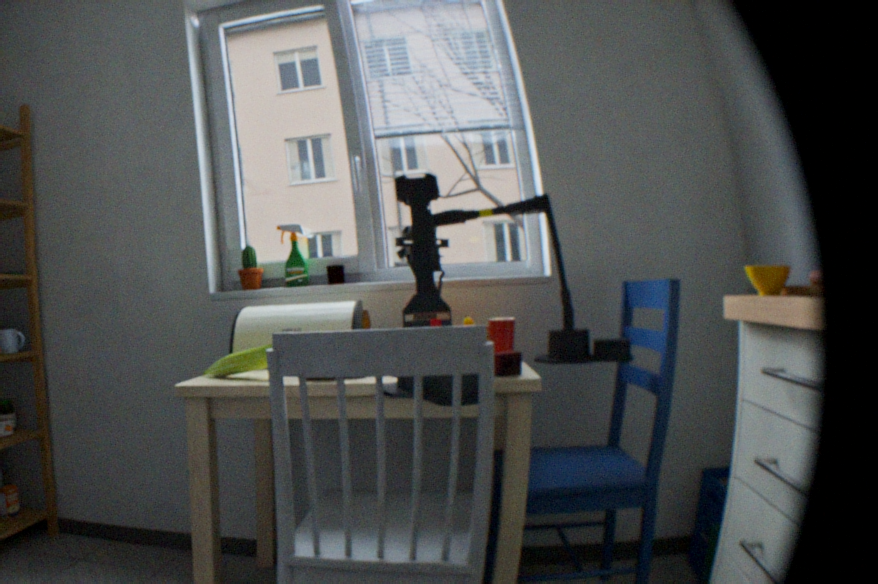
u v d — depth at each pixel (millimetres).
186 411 1568
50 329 2546
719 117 1212
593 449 1429
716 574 685
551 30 1502
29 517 2463
